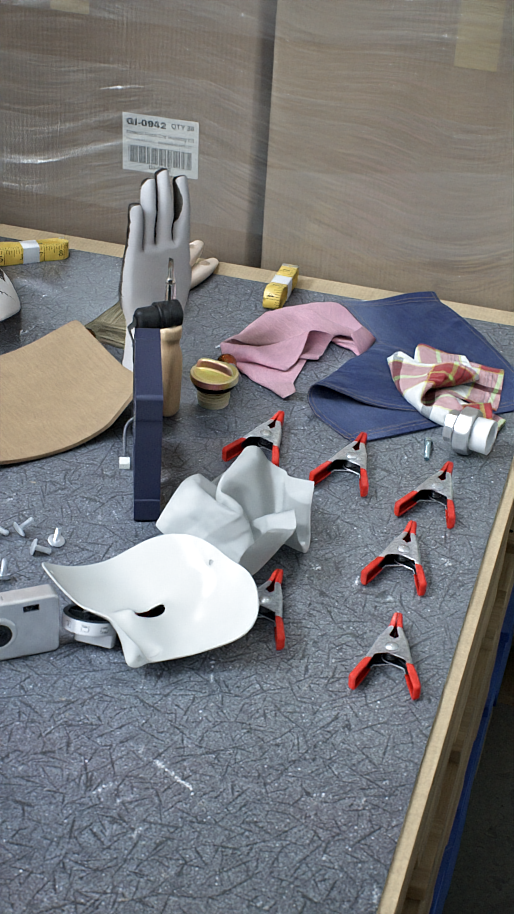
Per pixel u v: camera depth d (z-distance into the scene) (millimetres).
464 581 1589
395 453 1778
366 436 1774
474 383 1902
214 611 1482
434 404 1826
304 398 1866
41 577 1557
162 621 1477
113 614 1465
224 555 1503
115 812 1304
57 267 2111
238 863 1266
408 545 1605
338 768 1360
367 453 1775
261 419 1822
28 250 2107
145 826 1293
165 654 1439
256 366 1914
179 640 1461
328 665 1471
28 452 1728
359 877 1260
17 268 2103
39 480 1696
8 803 1306
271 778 1346
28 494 1673
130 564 1524
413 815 1323
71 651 1468
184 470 1727
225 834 1290
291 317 1977
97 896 1230
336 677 1458
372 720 1412
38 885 1236
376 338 1979
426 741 1394
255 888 1245
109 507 1661
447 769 1581
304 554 1612
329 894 1244
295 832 1296
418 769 1364
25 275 2087
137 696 1422
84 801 1312
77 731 1381
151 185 1770
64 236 2197
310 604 1545
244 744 1378
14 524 1605
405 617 1536
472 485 1733
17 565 1571
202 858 1268
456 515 1684
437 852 1477
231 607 1475
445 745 1465
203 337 1975
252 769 1354
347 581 1578
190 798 1322
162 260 1797
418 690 1429
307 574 1584
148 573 1518
